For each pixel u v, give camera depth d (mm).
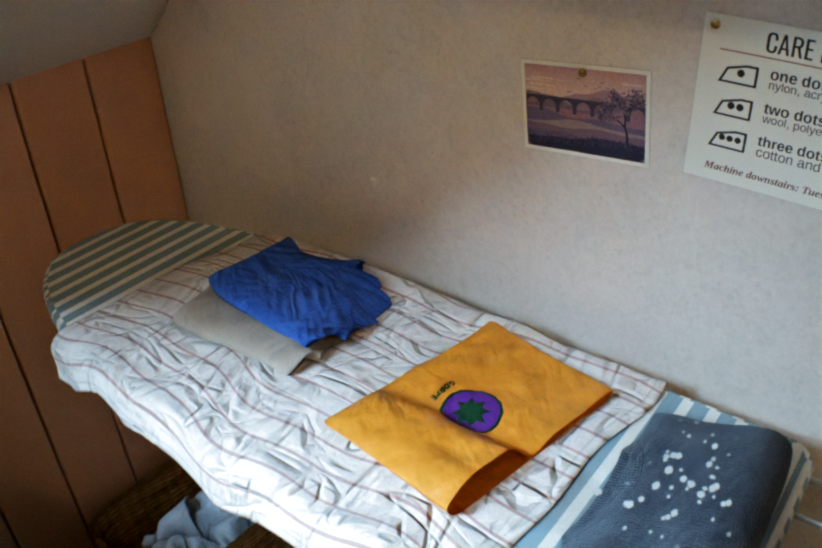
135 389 854
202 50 1152
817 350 734
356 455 757
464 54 852
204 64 1164
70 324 977
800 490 687
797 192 679
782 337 753
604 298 876
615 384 822
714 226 750
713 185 732
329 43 976
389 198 1032
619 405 795
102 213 1245
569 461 733
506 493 704
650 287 830
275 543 1391
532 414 780
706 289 786
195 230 1184
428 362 864
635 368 891
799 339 741
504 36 808
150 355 914
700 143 719
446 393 818
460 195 949
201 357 906
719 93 686
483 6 808
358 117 1002
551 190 858
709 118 703
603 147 790
